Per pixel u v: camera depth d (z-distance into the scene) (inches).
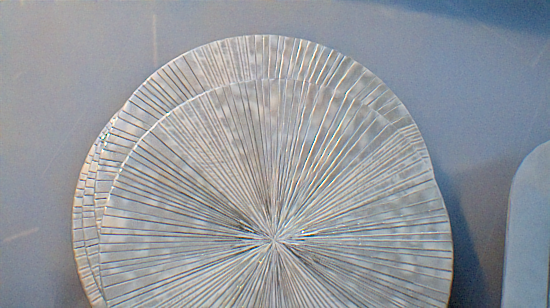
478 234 13.83
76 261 13.34
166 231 13.11
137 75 14.85
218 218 13.17
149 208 13.23
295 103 13.82
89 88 14.77
